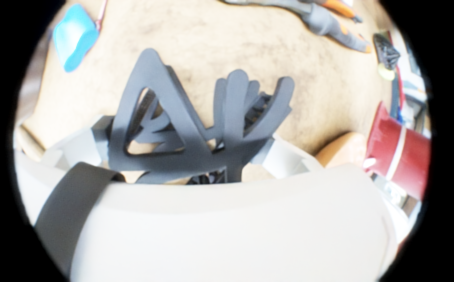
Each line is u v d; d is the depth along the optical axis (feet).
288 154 0.203
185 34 0.186
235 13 0.181
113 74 0.179
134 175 0.268
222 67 0.225
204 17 0.177
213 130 0.255
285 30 0.208
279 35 0.213
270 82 0.252
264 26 0.201
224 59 0.219
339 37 0.178
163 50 0.190
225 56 0.217
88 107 0.183
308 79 0.265
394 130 0.288
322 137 0.346
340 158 0.378
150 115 0.219
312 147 0.349
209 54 0.211
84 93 0.168
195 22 0.178
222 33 0.197
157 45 0.182
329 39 0.225
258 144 0.165
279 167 0.220
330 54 0.245
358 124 0.390
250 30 0.202
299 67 0.249
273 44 0.220
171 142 0.247
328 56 0.247
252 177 0.337
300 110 0.292
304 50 0.233
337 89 0.294
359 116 0.373
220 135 0.262
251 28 0.200
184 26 0.178
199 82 0.228
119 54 0.167
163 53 0.192
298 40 0.221
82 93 0.166
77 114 0.177
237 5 0.173
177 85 0.211
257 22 0.195
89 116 0.191
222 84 0.226
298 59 0.241
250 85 0.236
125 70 0.184
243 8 0.177
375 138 0.441
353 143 0.349
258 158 0.233
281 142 0.213
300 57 0.240
